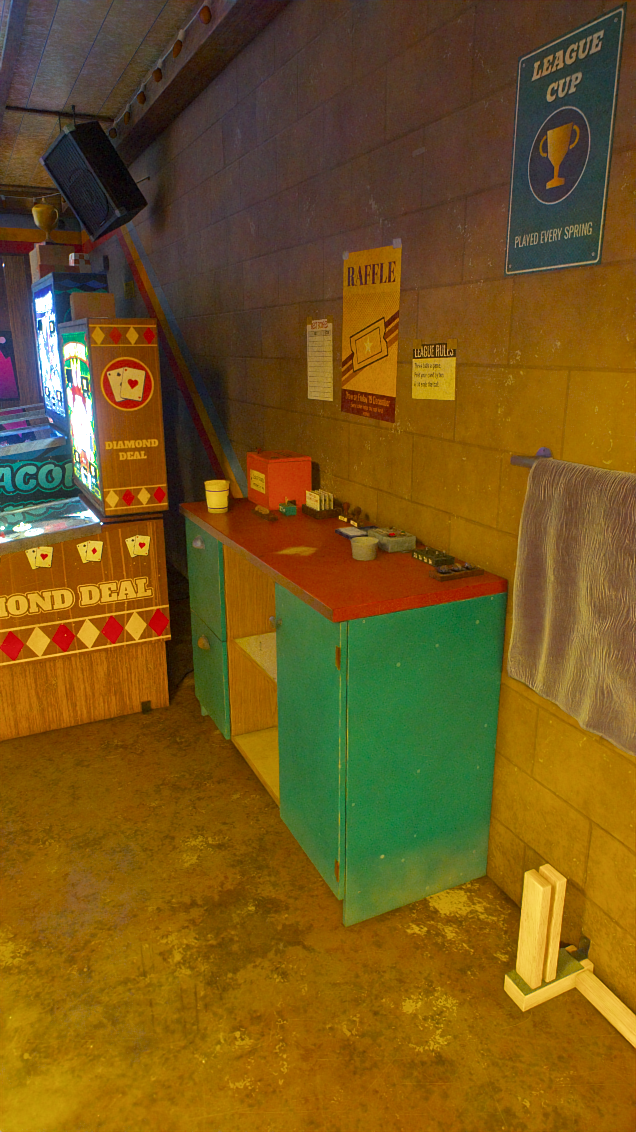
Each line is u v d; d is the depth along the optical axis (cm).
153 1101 148.8
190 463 440.1
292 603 192.2
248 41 283.4
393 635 174.7
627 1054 158.3
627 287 142.7
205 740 285.1
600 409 152.6
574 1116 145.6
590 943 176.2
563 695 159.0
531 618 164.8
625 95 137.6
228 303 345.3
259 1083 152.3
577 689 154.5
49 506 320.8
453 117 182.8
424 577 187.8
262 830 232.0
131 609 292.8
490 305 179.3
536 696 182.5
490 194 174.3
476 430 190.4
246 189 308.1
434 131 190.3
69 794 250.9
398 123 204.1
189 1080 153.0
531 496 159.1
